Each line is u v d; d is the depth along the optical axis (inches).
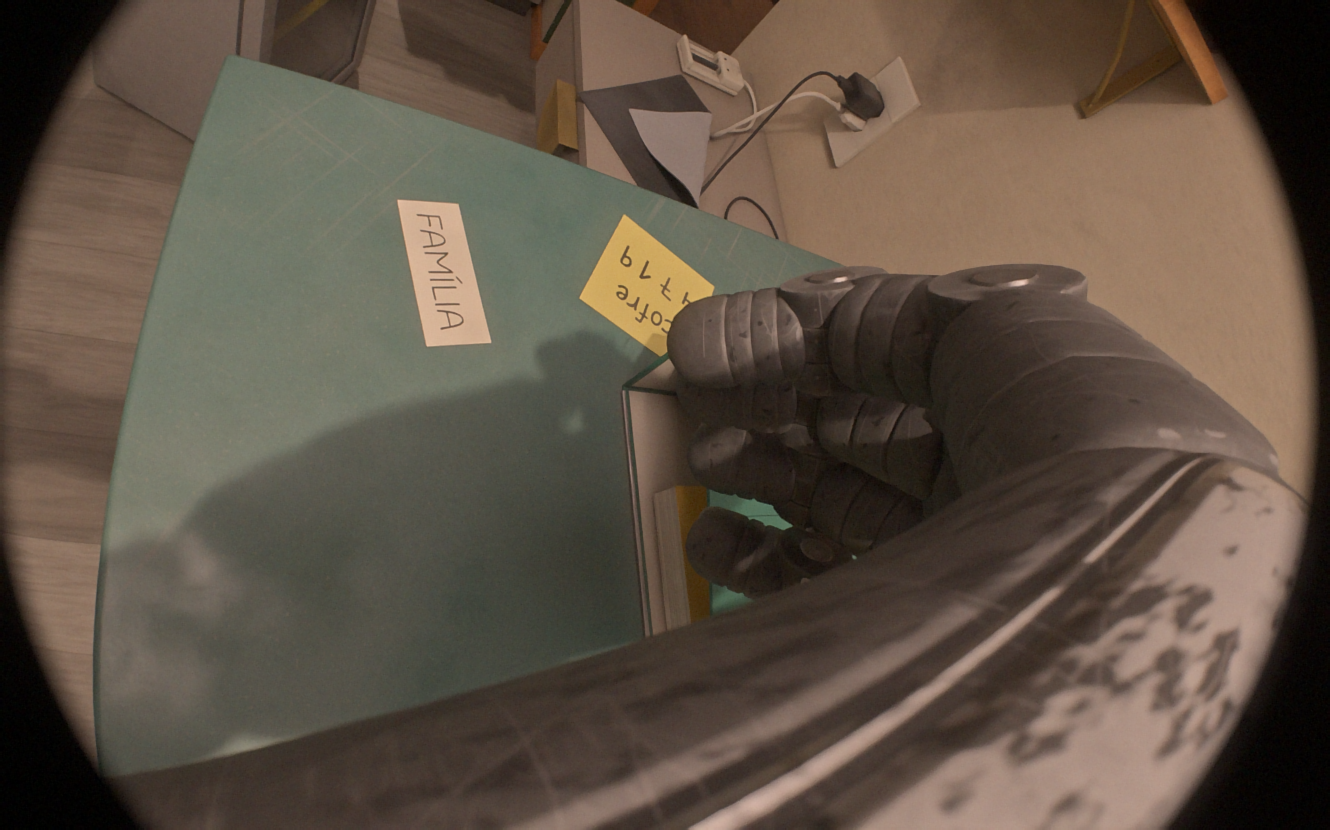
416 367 10.01
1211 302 14.70
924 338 2.97
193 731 6.61
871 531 4.84
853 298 3.39
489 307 11.21
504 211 12.17
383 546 8.79
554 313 12.03
